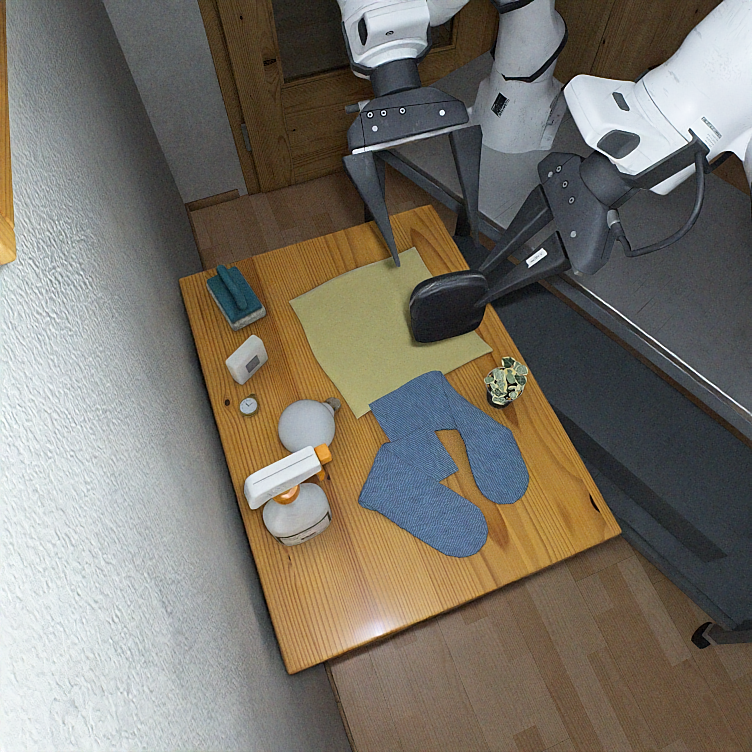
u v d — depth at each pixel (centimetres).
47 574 24.1
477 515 74.5
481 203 99.1
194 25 152.9
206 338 88.3
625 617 141.0
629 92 42.8
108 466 36.6
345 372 84.6
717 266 92.2
